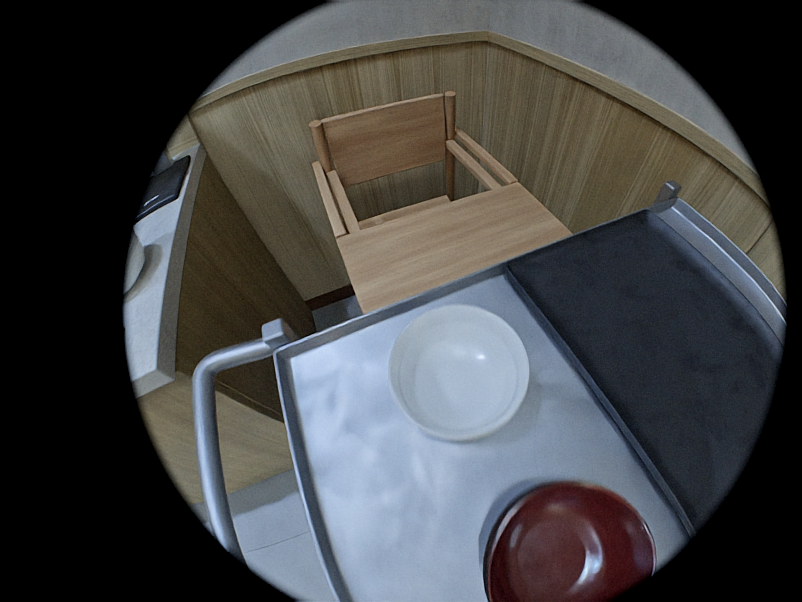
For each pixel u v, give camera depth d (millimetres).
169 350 346
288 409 270
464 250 573
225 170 758
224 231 680
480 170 767
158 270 395
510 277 360
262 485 953
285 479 969
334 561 211
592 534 198
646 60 442
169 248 422
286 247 1058
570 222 833
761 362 296
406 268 546
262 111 694
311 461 259
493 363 280
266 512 902
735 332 320
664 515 228
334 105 774
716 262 403
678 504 213
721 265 399
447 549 222
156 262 406
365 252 570
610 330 324
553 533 203
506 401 245
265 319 760
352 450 266
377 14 633
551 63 638
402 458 262
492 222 619
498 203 655
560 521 207
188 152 626
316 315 1362
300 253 1109
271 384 641
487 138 1050
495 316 259
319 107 759
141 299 364
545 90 706
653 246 401
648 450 247
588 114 624
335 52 662
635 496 240
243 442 607
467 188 1243
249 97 650
